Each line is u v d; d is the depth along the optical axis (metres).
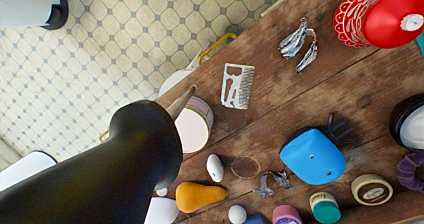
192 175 0.534
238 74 0.409
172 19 1.205
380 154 0.420
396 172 0.419
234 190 0.527
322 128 0.421
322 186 0.475
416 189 0.412
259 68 0.397
